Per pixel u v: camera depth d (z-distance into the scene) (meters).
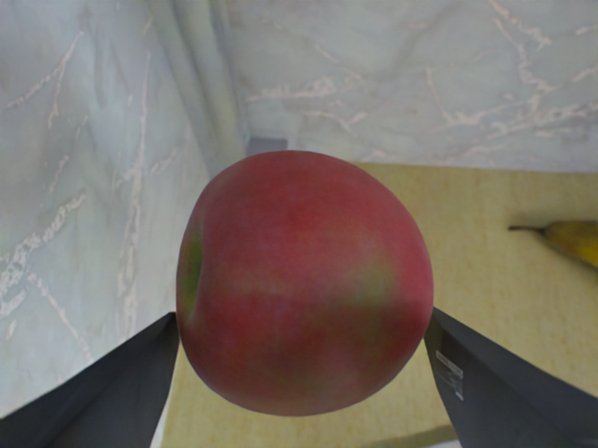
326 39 0.344
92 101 0.223
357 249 0.092
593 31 0.321
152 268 0.317
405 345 0.099
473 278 0.415
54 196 0.196
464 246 0.430
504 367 0.089
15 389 0.178
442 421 0.359
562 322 0.394
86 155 0.221
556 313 0.398
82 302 0.225
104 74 0.234
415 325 0.100
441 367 0.109
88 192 0.225
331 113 0.417
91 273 0.232
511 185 0.462
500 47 0.339
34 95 0.179
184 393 0.373
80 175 0.216
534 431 0.076
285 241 0.089
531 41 0.332
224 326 0.091
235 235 0.092
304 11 0.324
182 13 0.298
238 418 0.363
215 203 0.100
